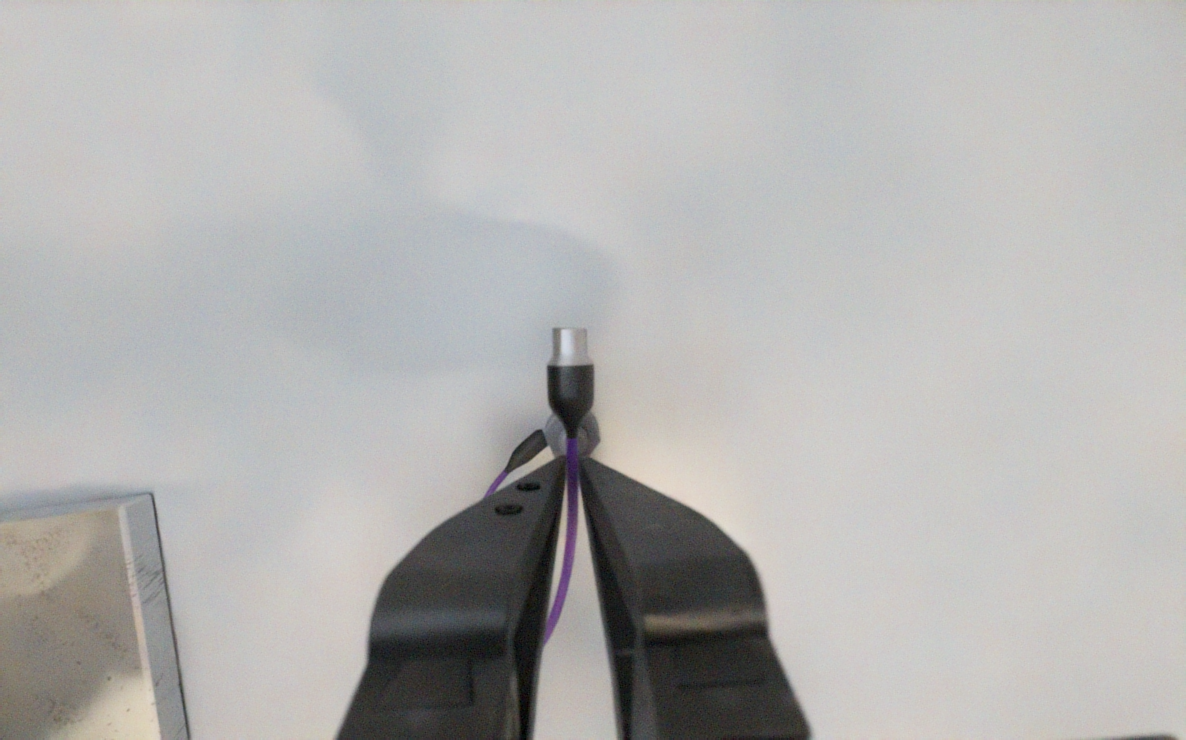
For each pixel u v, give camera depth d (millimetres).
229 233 214
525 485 106
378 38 217
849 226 242
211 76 211
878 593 251
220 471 217
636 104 229
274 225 216
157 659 208
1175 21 255
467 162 223
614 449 235
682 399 237
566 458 129
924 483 251
